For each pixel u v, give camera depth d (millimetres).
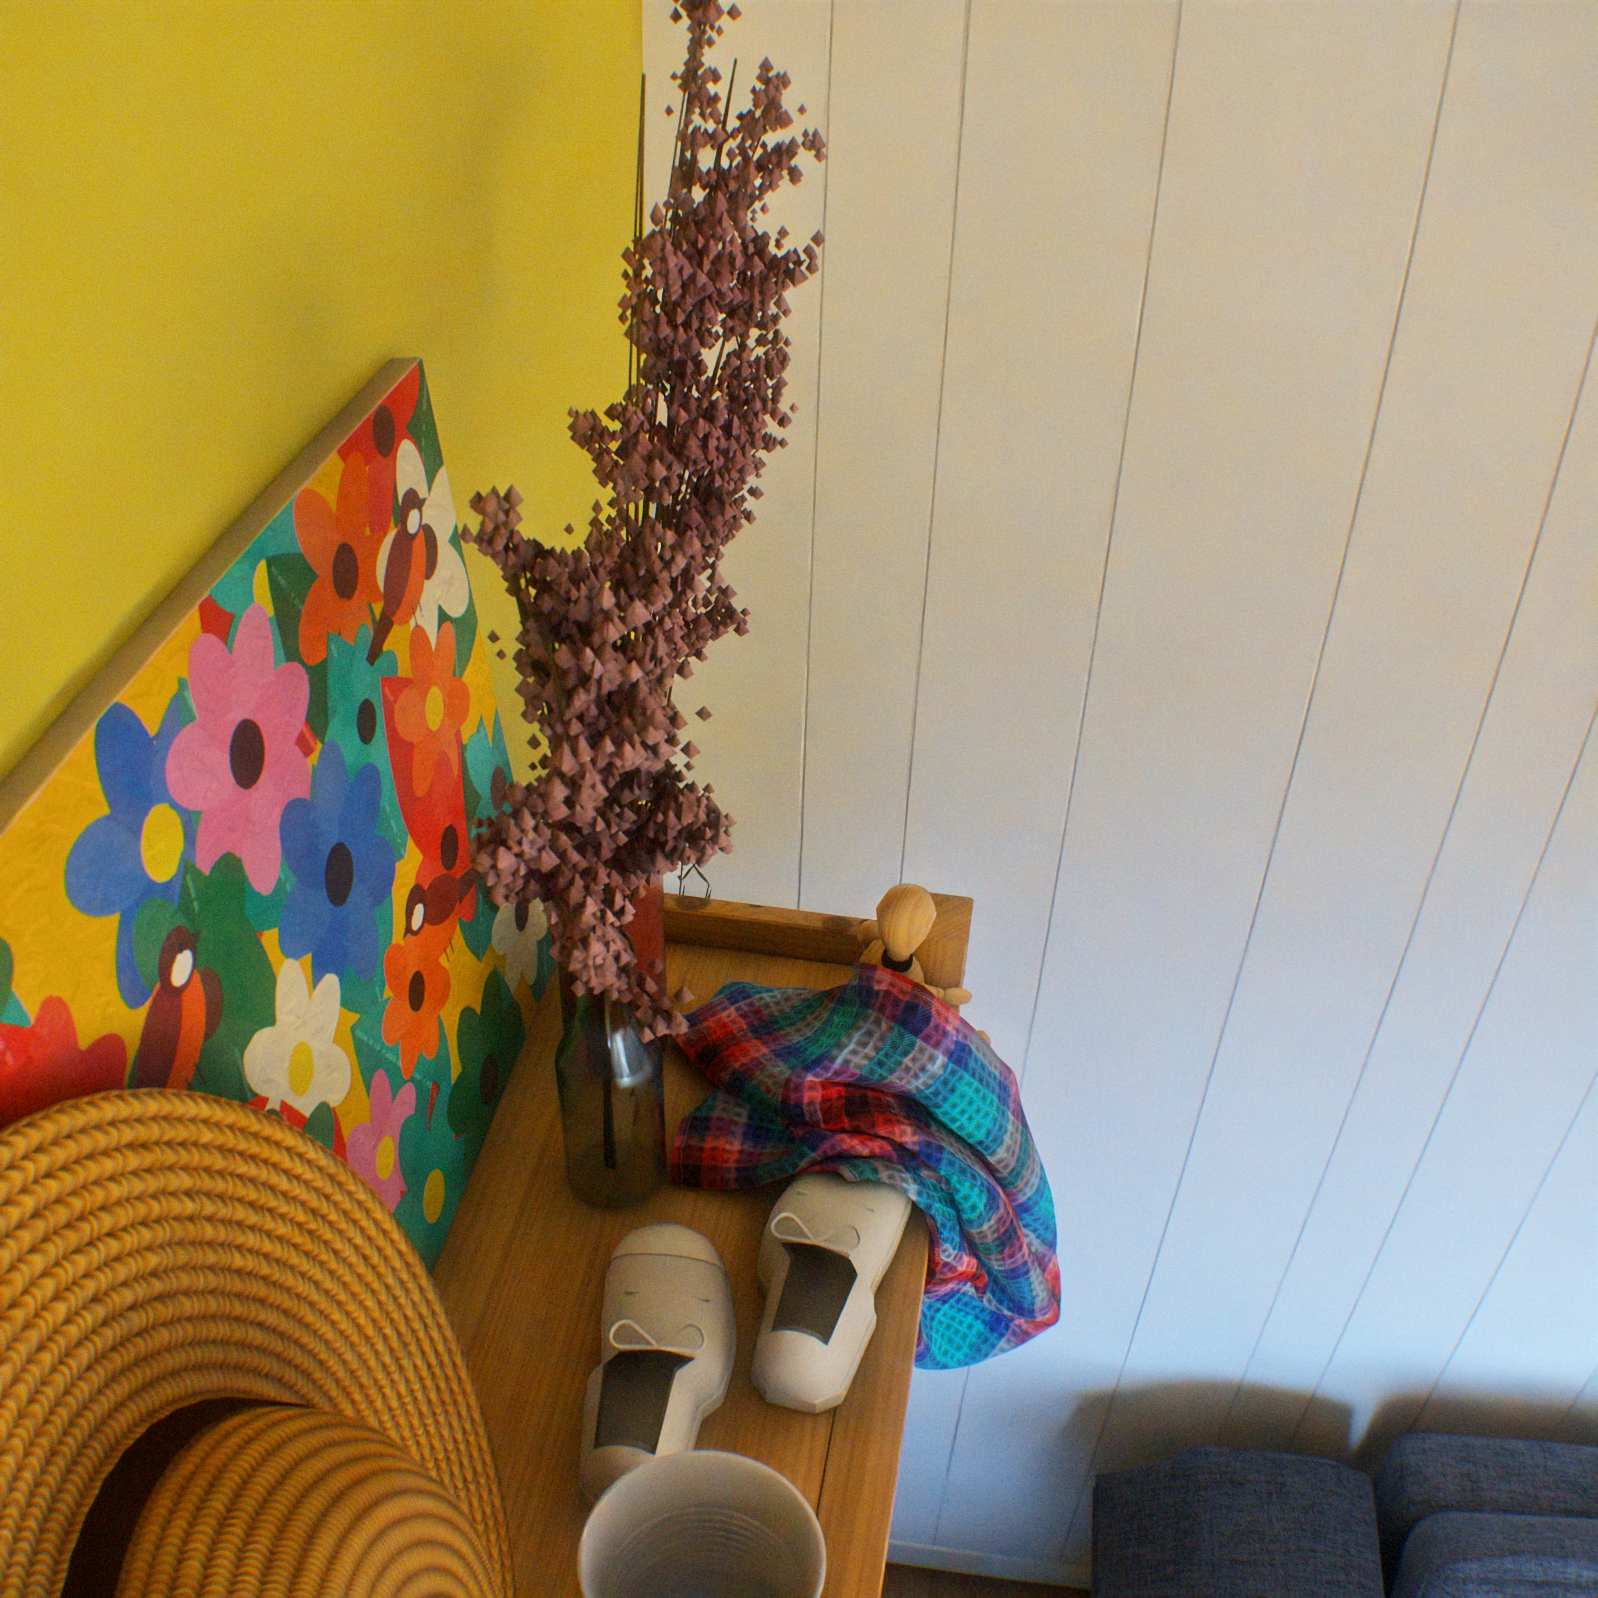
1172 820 1515
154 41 523
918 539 1385
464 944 864
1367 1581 1753
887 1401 773
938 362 1286
